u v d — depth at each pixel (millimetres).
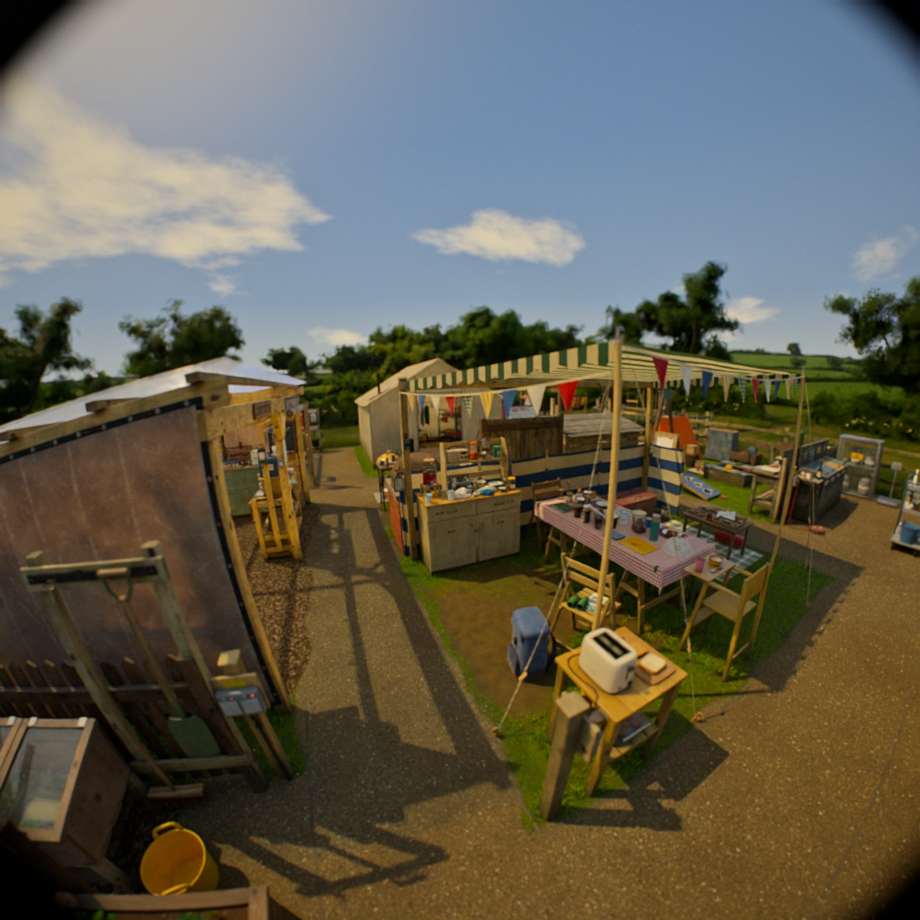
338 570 3835
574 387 1828
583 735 1072
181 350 22574
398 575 3770
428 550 3719
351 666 2366
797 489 4390
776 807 1000
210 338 22162
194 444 1412
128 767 939
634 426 5433
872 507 4464
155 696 1067
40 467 1059
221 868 830
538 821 1236
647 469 5392
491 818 1268
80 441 1149
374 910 802
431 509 3588
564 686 1589
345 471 8606
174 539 1433
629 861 969
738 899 664
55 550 1136
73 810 544
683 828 1061
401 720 1902
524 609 2370
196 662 1089
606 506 3628
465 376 2848
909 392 12030
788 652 2031
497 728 1792
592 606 2415
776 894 620
